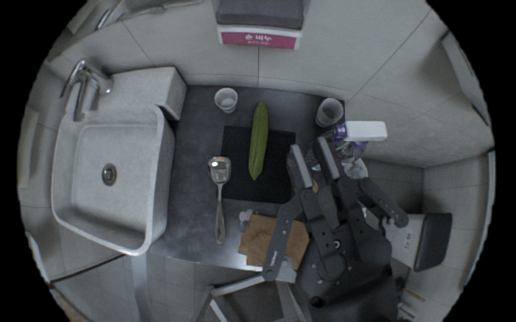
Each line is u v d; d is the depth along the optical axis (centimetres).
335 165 17.1
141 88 43.9
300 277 14.8
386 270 14.0
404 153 99.7
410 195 127.1
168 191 52.4
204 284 121.5
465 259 57.9
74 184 51.9
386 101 50.4
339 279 14.3
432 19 13.9
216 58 43.0
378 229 120.6
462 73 14.6
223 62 44.7
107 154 52.8
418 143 78.0
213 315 119.0
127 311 117.3
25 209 25.1
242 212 53.1
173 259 122.9
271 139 54.8
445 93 33.9
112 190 51.8
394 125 65.7
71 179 51.2
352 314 11.1
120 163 52.6
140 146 53.1
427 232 78.7
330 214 53.1
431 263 76.7
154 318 117.5
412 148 87.5
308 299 14.2
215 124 55.3
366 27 25.8
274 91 56.2
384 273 13.8
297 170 17.7
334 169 17.0
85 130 53.6
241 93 56.1
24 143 23.3
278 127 55.2
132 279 120.7
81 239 60.5
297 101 56.0
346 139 29.2
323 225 15.2
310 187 17.2
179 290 120.7
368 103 54.6
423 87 36.7
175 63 44.8
